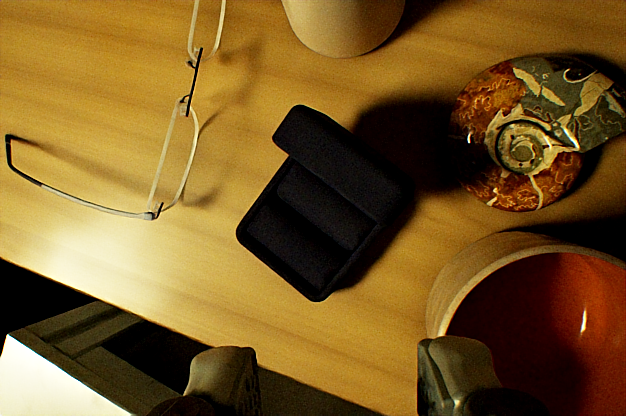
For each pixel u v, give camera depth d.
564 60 0.211
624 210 0.226
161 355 1.288
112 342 0.396
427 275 0.262
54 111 0.328
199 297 0.307
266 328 0.295
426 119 0.254
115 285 0.326
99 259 0.328
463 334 0.257
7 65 0.337
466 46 0.243
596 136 0.204
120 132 0.313
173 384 1.285
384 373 0.275
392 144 0.261
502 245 0.200
